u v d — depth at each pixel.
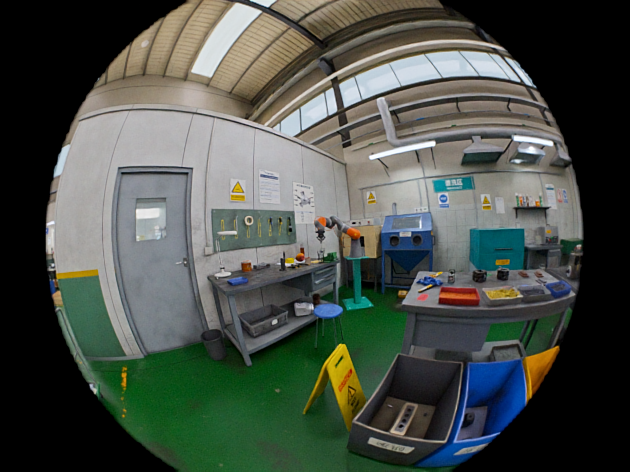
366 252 3.054
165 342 1.133
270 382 1.031
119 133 0.612
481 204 1.956
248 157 2.011
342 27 2.518
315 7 1.480
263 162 2.196
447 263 2.519
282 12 1.654
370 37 2.070
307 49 3.856
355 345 1.518
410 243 2.465
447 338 0.601
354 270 2.543
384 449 0.228
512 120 0.867
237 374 1.076
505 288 0.455
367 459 0.264
